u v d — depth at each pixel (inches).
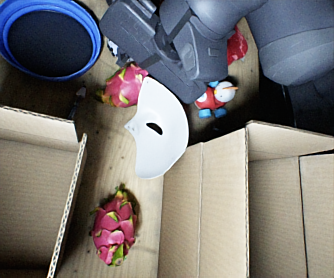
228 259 7.77
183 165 13.52
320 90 25.66
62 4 16.22
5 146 13.55
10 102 14.27
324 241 11.89
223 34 9.79
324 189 12.30
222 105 19.52
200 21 8.97
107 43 17.69
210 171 10.13
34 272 12.50
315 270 12.08
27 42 15.23
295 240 13.43
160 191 16.95
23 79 14.83
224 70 10.70
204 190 10.52
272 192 15.70
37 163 14.04
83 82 16.34
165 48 11.63
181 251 12.12
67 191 14.37
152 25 11.26
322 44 8.24
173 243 13.41
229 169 8.51
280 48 9.18
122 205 13.50
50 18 16.19
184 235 12.02
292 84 10.35
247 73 22.99
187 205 12.16
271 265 14.88
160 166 15.28
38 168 14.01
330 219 11.78
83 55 16.61
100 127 16.18
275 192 15.44
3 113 7.50
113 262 11.47
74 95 15.91
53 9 16.29
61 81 15.54
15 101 14.39
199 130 19.36
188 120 19.14
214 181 9.61
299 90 24.69
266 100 71.39
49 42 15.74
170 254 13.64
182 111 14.06
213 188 9.62
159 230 16.32
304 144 11.07
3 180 13.18
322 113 25.46
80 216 14.52
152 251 15.83
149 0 10.62
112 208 13.34
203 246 9.87
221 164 9.19
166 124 15.51
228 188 8.40
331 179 12.05
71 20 16.81
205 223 9.96
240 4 8.10
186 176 12.82
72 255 13.91
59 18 16.46
